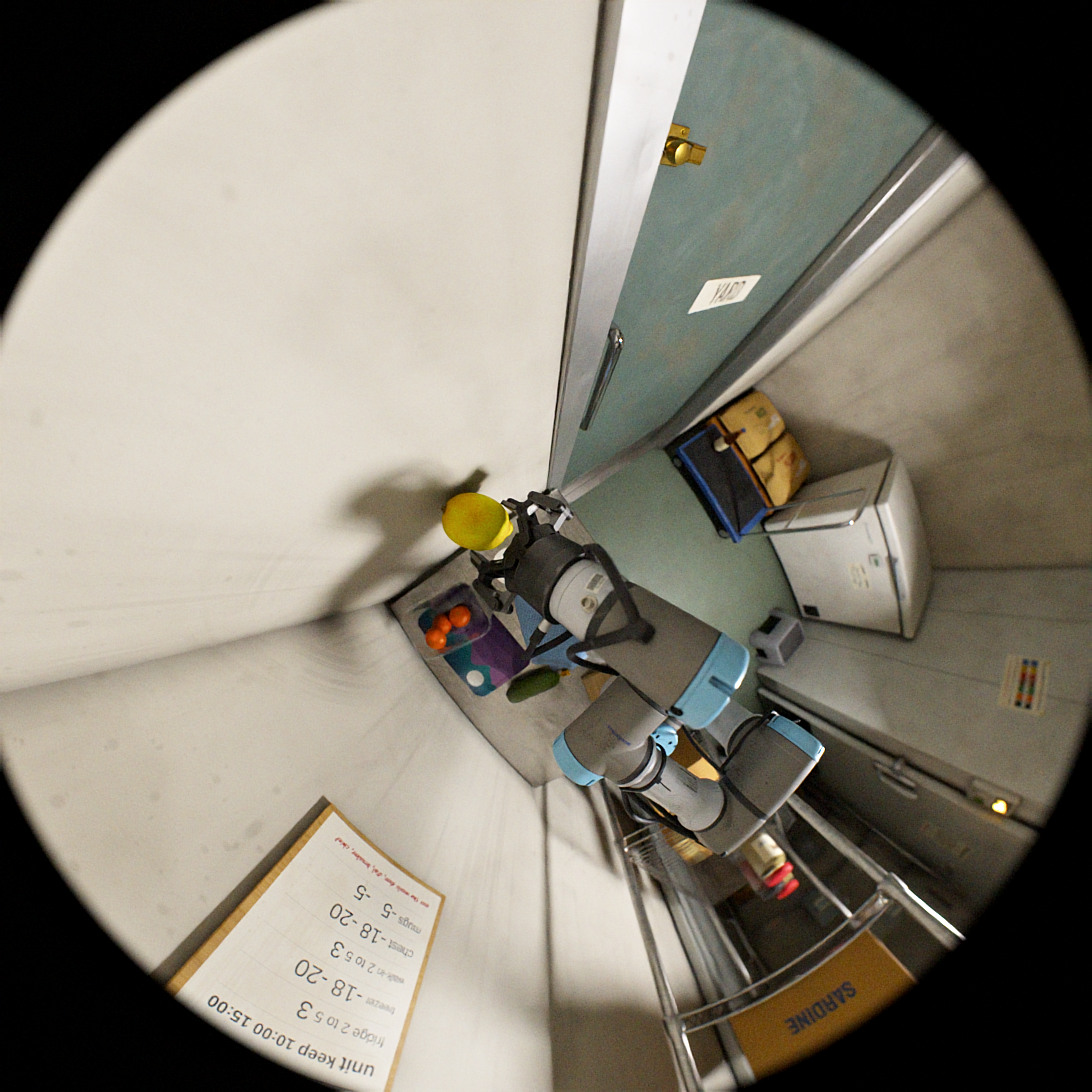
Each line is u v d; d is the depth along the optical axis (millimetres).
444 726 463
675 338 381
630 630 126
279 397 73
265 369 58
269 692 193
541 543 212
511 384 183
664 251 166
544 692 558
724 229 137
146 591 55
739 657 103
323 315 59
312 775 171
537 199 54
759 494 1240
